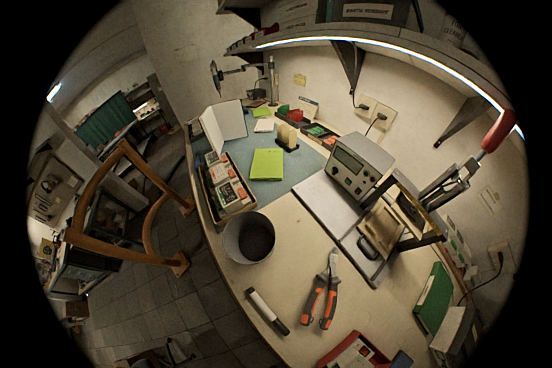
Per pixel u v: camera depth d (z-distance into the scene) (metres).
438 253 0.207
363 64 0.257
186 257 1.026
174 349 0.450
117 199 0.848
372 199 0.260
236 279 0.238
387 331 0.134
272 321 0.177
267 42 0.257
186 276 0.921
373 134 0.418
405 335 0.109
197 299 0.812
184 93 1.090
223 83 1.299
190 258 1.024
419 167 0.298
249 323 0.733
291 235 0.293
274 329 0.177
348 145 0.262
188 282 0.891
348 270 0.239
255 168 0.390
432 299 0.125
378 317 0.162
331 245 0.275
